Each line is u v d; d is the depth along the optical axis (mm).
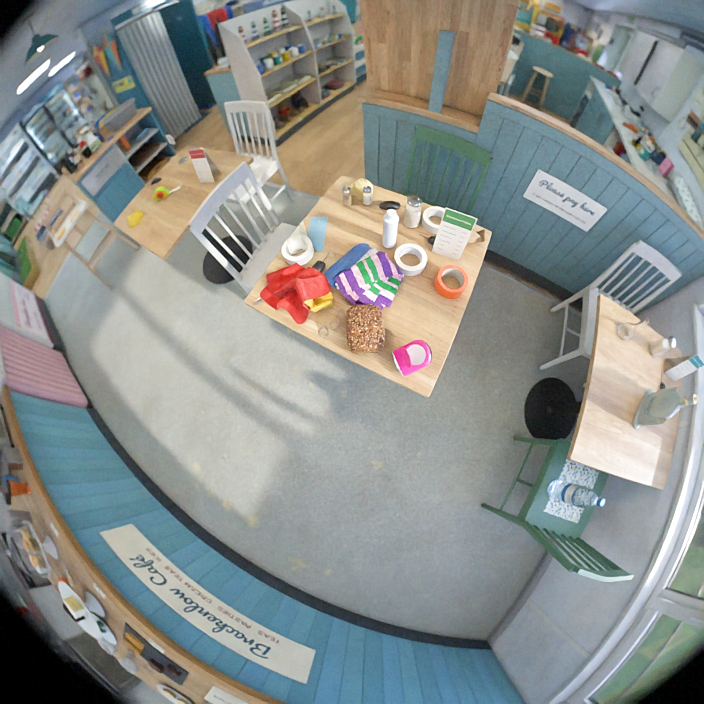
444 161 1293
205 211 907
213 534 1129
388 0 626
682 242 782
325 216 1021
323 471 1327
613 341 837
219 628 478
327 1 1681
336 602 1004
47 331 1324
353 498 1274
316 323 859
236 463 1318
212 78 1652
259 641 509
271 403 1459
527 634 654
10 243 2071
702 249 700
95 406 1355
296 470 1323
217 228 1931
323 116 2538
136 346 1555
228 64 1620
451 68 875
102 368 1474
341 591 1039
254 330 1620
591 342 1131
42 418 726
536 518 839
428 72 944
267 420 1422
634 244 904
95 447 1014
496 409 1453
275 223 1342
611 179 847
